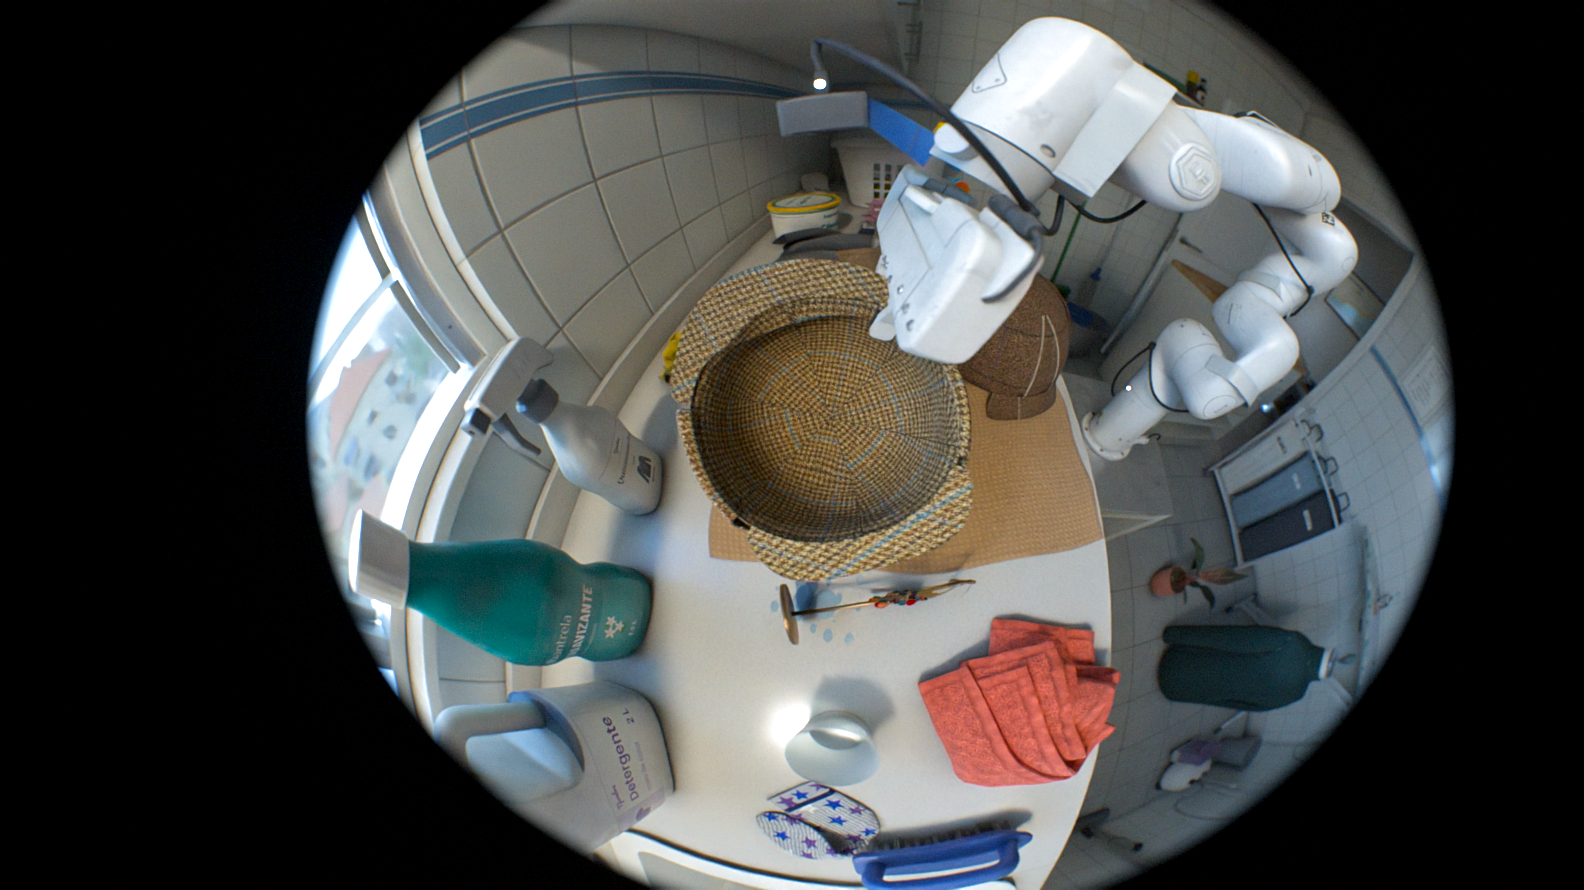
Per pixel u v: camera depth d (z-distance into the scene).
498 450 0.165
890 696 0.186
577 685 0.110
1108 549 1.071
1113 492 0.474
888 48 0.321
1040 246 0.097
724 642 0.205
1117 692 0.662
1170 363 0.335
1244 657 0.333
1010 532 0.281
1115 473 0.498
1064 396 0.393
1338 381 0.457
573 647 0.110
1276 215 0.110
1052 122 0.082
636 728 0.105
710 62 0.211
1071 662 0.173
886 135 0.111
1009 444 0.343
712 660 0.192
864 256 0.457
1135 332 1.356
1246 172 0.070
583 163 0.161
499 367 0.104
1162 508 0.450
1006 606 0.238
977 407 0.373
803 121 0.095
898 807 0.101
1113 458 0.508
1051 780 0.083
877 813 0.095
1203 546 1.022
